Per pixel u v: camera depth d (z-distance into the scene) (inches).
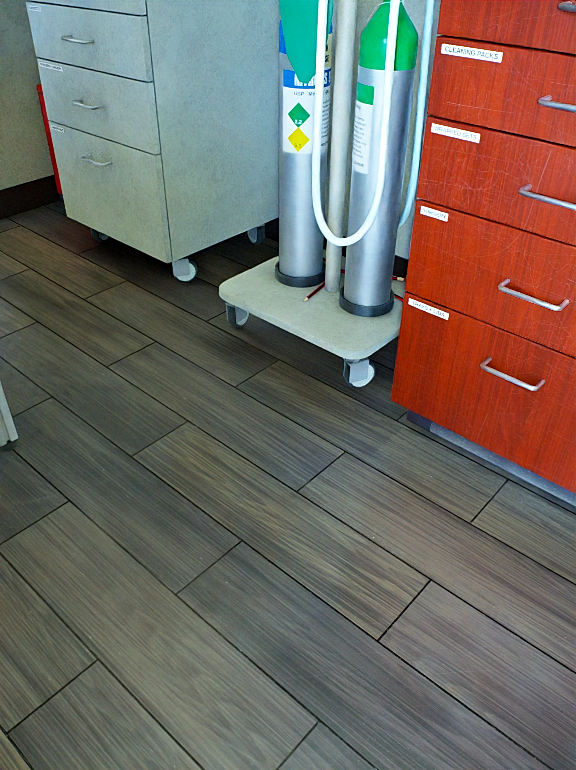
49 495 47.96
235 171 71.83
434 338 45.29
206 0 59.85
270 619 39.83
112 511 46.78
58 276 75.97
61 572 42.44
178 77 61.13
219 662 37.51
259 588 41.64
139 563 43.21
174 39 59.06
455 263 41.40
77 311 69.50
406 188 67.54
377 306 58.98
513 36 32.84
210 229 72.64
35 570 42.53
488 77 34.66
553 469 43.37
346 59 50.61
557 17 31.05
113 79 62.03
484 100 35.38
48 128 86.42
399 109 49.15
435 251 42.02
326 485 49.09
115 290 73.30
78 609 40.22
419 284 44.08
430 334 45.37
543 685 36.44
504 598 41.13
